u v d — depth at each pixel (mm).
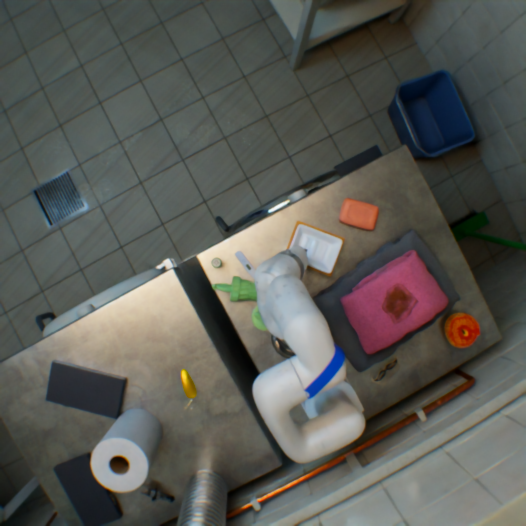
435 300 1218
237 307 1320
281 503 1242
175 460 1313
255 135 2295
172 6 2286
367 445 1262
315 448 1040
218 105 2290
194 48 2288
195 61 2288
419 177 1336
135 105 2279
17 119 2262
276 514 1121
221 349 1387
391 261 1259
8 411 1300
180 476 1314
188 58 2287
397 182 1334
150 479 1311
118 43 2278
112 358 1310
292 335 899
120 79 2277
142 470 1082
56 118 2268
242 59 2294
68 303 2266
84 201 2269
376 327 1214
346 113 2308
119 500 1308
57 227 2266
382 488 1076
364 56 2312
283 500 1253
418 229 1335
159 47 2283
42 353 1304
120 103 2277
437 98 2215
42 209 2264
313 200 1327
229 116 2292
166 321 1315
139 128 2279
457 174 2322
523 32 1590
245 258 1308
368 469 1114
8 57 2261
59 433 1304
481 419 1106
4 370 1300
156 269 1662
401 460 1100
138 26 2281
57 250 2266
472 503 855
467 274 1339
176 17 2286
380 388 1331
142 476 1082
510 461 909
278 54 2300
